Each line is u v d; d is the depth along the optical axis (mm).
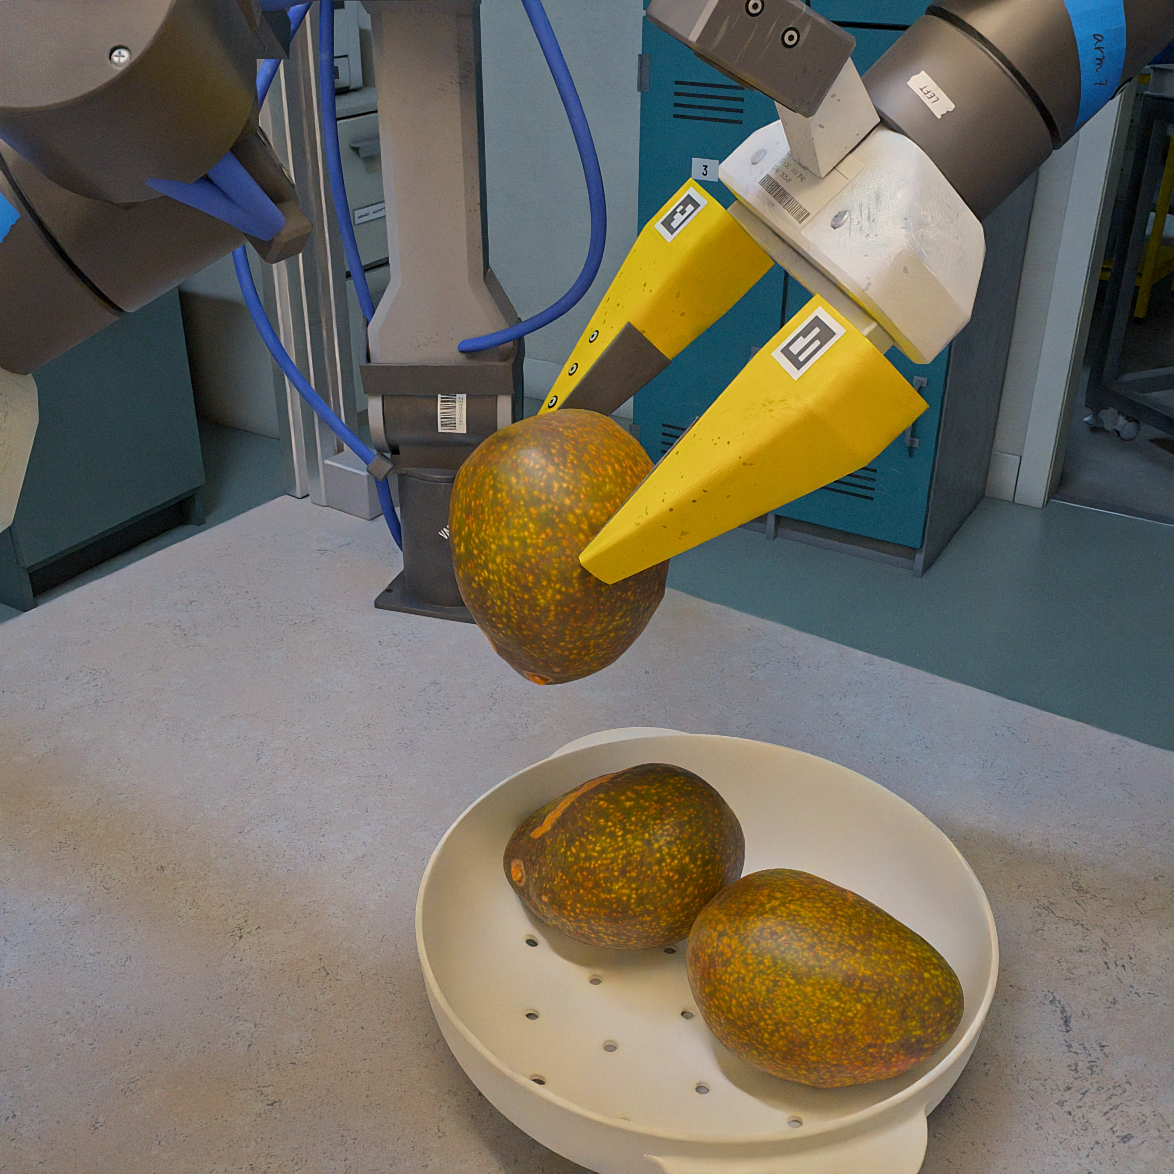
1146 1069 485
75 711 688
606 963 527
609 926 493
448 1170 445
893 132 362
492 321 705
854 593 2325
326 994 515
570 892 495
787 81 341
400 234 682
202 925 548
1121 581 2372
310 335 855
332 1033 497
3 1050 489
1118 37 349
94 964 528
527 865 514
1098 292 4053
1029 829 607
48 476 2183
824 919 448
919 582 2363
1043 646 2168
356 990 517
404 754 656
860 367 329
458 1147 453
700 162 2244
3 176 298
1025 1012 509
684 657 740
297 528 884
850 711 693
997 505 2658
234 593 803
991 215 2166
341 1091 473
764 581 2363
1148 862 587
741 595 2316
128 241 306
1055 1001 514
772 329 2304
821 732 676
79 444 2222
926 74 356
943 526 2433
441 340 711
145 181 278
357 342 2897
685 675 723
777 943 444
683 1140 387
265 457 2854
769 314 2296
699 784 504
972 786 636
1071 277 2430
